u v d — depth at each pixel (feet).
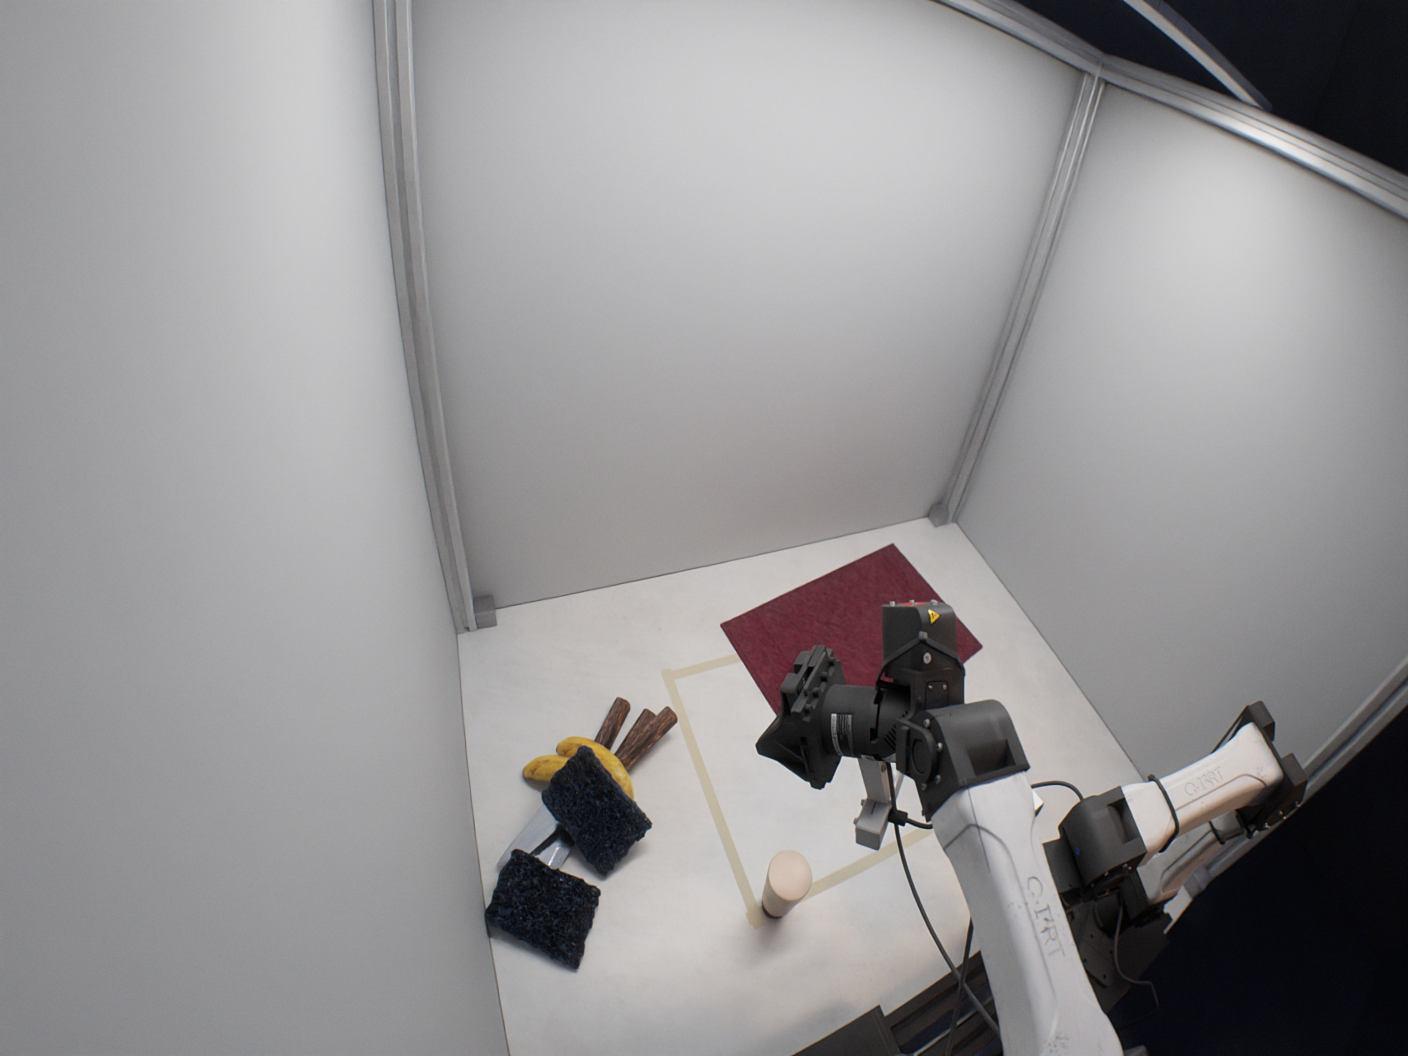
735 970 2.303
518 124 2.095
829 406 3.663
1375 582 1.886
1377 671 1.880
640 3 2.004
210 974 0.381
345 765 0.929
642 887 2.506
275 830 0.595
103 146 0.340
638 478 3.375
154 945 0.318
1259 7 3.406
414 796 1.447
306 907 0.629
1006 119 2.936
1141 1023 4.111
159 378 0.454
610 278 2.644
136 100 0.383
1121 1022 4.131
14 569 0.246
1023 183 3.246
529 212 2.318
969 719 1.302
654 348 2.950
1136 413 3.123
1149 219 2.822
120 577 0.369
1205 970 4.433
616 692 3.227
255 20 0.651
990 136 2.966
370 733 1.138
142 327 0.421
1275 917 4.799
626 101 2.215
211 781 0.470
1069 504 3.698
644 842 2.661
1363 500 1.922
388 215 1.959
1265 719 1.524
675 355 3.023
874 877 2.684
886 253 3.173
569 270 2.540
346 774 0.925
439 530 2.847
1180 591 2.944
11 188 0.241
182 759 0.424
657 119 2.309
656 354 2.975
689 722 3.173
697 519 3.748
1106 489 3.398
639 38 2.084
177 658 0.447
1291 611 2.301
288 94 0.830
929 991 2.193
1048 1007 0.896
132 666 0.370
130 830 0.326
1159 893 1.993
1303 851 5.402
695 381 3.164
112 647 0.346
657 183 2.475
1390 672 1.821
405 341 2.261
